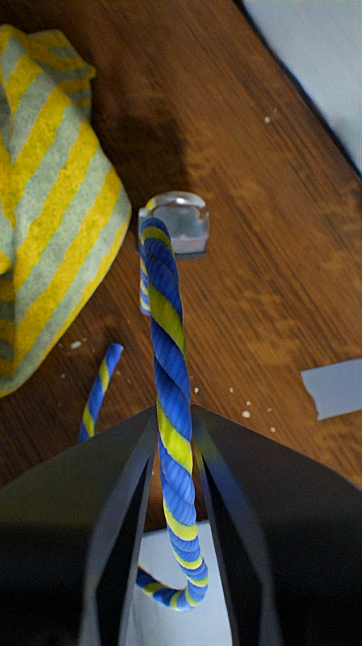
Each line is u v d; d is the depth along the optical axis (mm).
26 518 71
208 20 432
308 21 407
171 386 128
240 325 371
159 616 313
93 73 401
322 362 368
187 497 139
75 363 356
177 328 133
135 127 403
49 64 383
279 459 93
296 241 390
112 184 335
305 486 80
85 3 427
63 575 65
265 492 79
